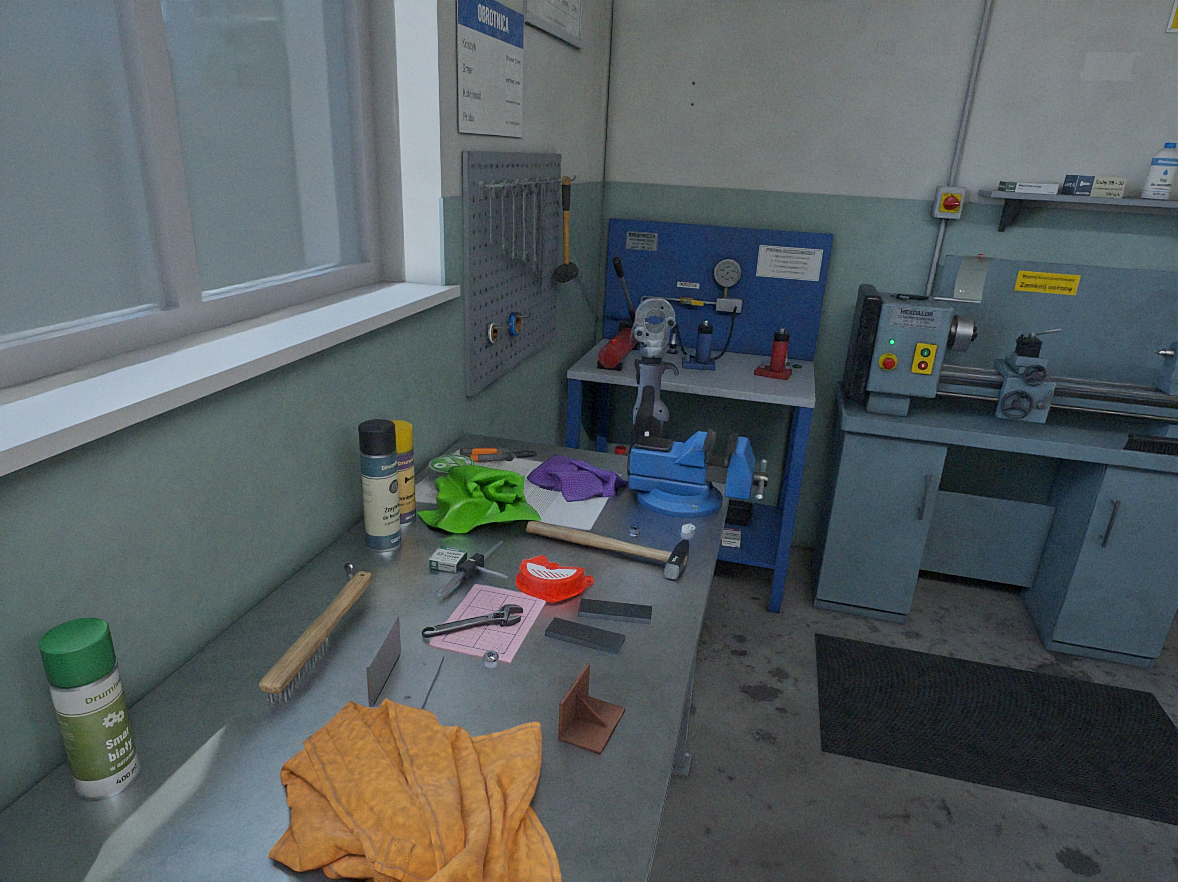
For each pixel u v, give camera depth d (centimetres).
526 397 244.9
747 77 278.6
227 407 110.3
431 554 139.2
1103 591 257.6
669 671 111.0
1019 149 264.2
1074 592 260.3
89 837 80.6
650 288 309.9
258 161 136.1
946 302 257.8
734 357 302.8
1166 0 240.4
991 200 271.6
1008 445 246.5
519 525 151.5
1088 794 209.0
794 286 295.0
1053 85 255.5
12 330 96.6
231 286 133.7
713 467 159.3
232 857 79.2
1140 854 191.6
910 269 285.8
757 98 280.1
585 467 171.1
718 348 311.0
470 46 170.7
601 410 330.4
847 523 273.1
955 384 259.6
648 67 286.1
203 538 109.1
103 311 109.2
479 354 197.3
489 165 186.9
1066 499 272.1
